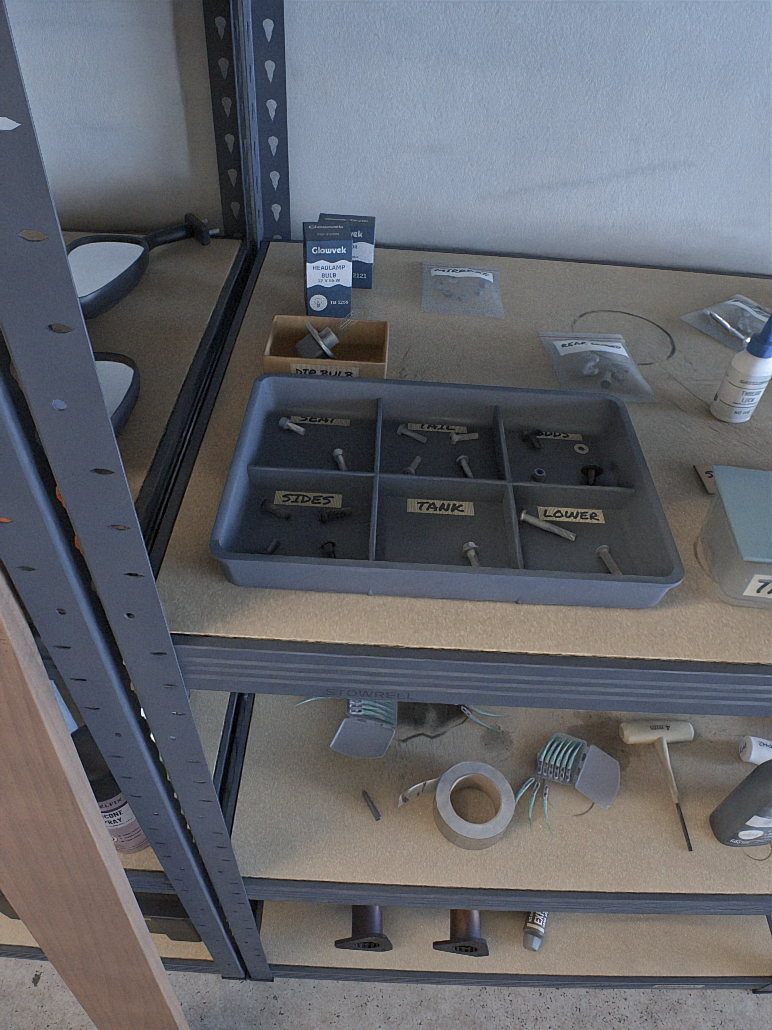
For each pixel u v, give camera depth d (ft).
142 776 1.850
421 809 2.753
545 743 2.984
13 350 0.916
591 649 1.462
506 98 2.442
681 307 2.565
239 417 1.946
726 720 3.104
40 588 1.280
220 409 1.967
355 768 2.859
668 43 2.297
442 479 1.694
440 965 3.598
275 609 1.489
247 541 1.604
